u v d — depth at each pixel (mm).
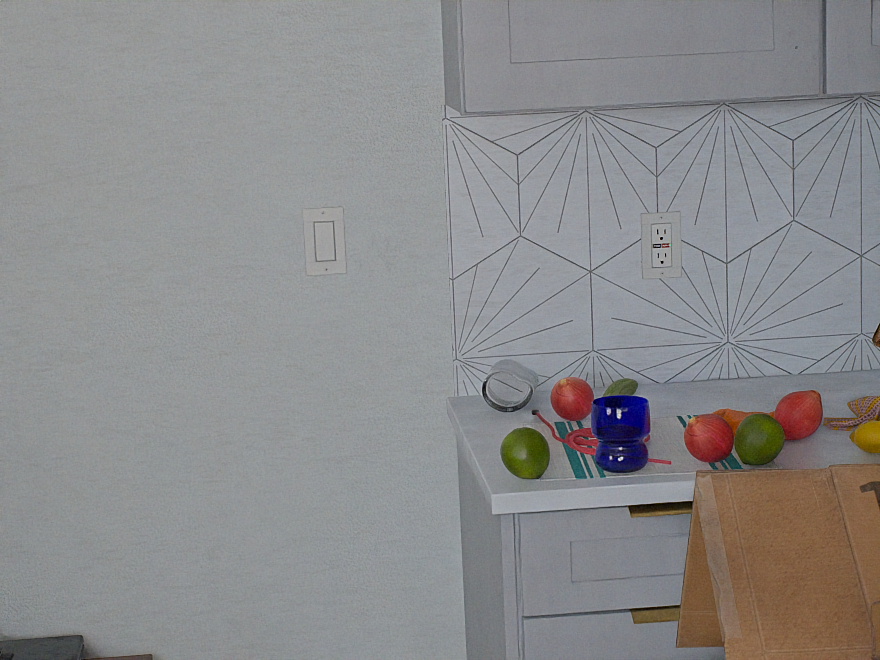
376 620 3257
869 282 3229
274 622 3240
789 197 3187
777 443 2616
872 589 2230
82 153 3062
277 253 3124
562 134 3130
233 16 3046
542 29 2777
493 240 3151
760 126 3160
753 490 2365
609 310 3192
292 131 3089
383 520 3226
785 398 2775
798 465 2642
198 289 3122
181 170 3083
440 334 3176
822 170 3185
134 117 3060
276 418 3174
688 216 3176
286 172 3101
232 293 3128
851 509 2332
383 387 3183
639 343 3208
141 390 3143
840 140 3178
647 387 3199
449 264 3151
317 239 3119
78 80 3041
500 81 2778
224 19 3046
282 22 3056
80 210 3079
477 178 3129
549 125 3125
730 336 3222
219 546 3205
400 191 3125
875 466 2391
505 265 3161
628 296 3191
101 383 3134
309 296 3142
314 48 3068
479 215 3141
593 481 2606
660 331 3208
